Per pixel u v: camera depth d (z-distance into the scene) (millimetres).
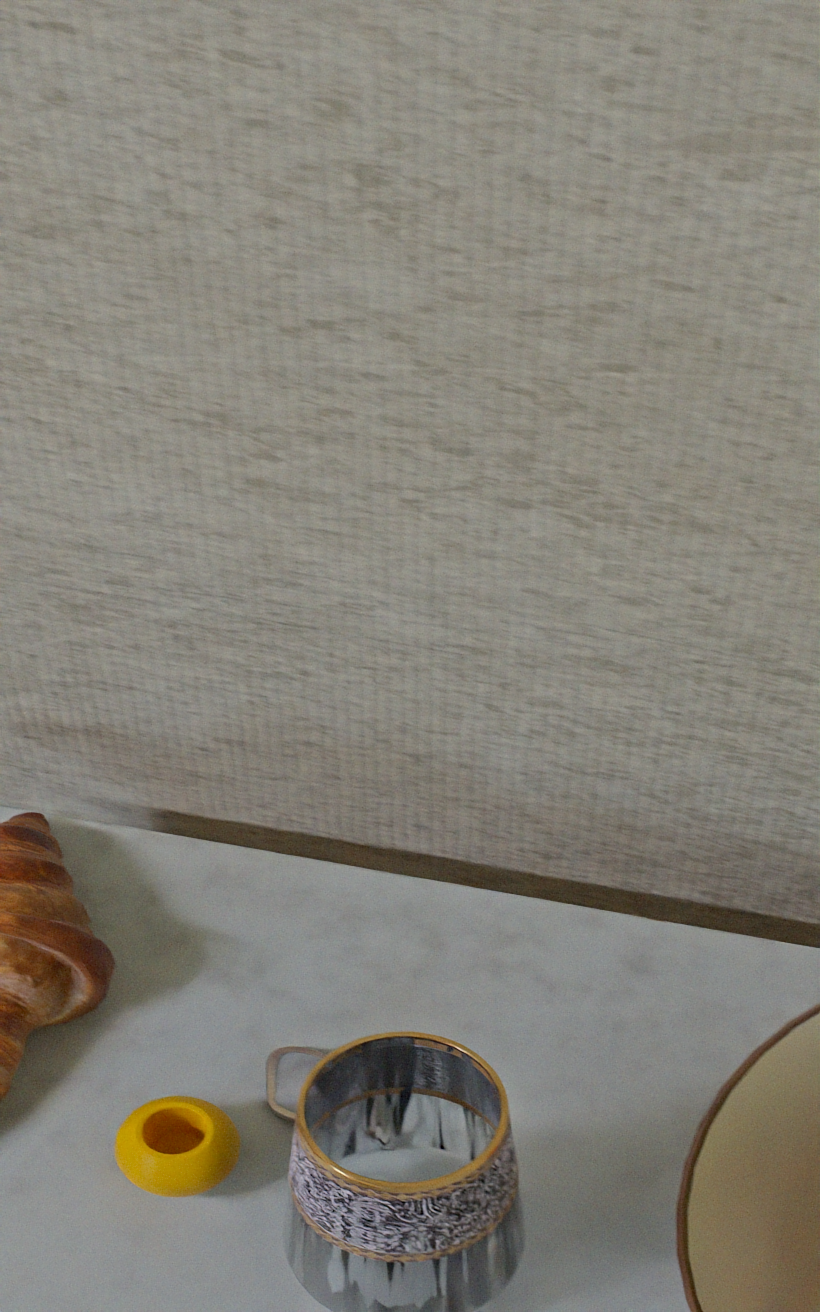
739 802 1150
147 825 1277
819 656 1045
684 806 1162
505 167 850
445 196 867
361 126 848
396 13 804
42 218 917
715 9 778
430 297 910
